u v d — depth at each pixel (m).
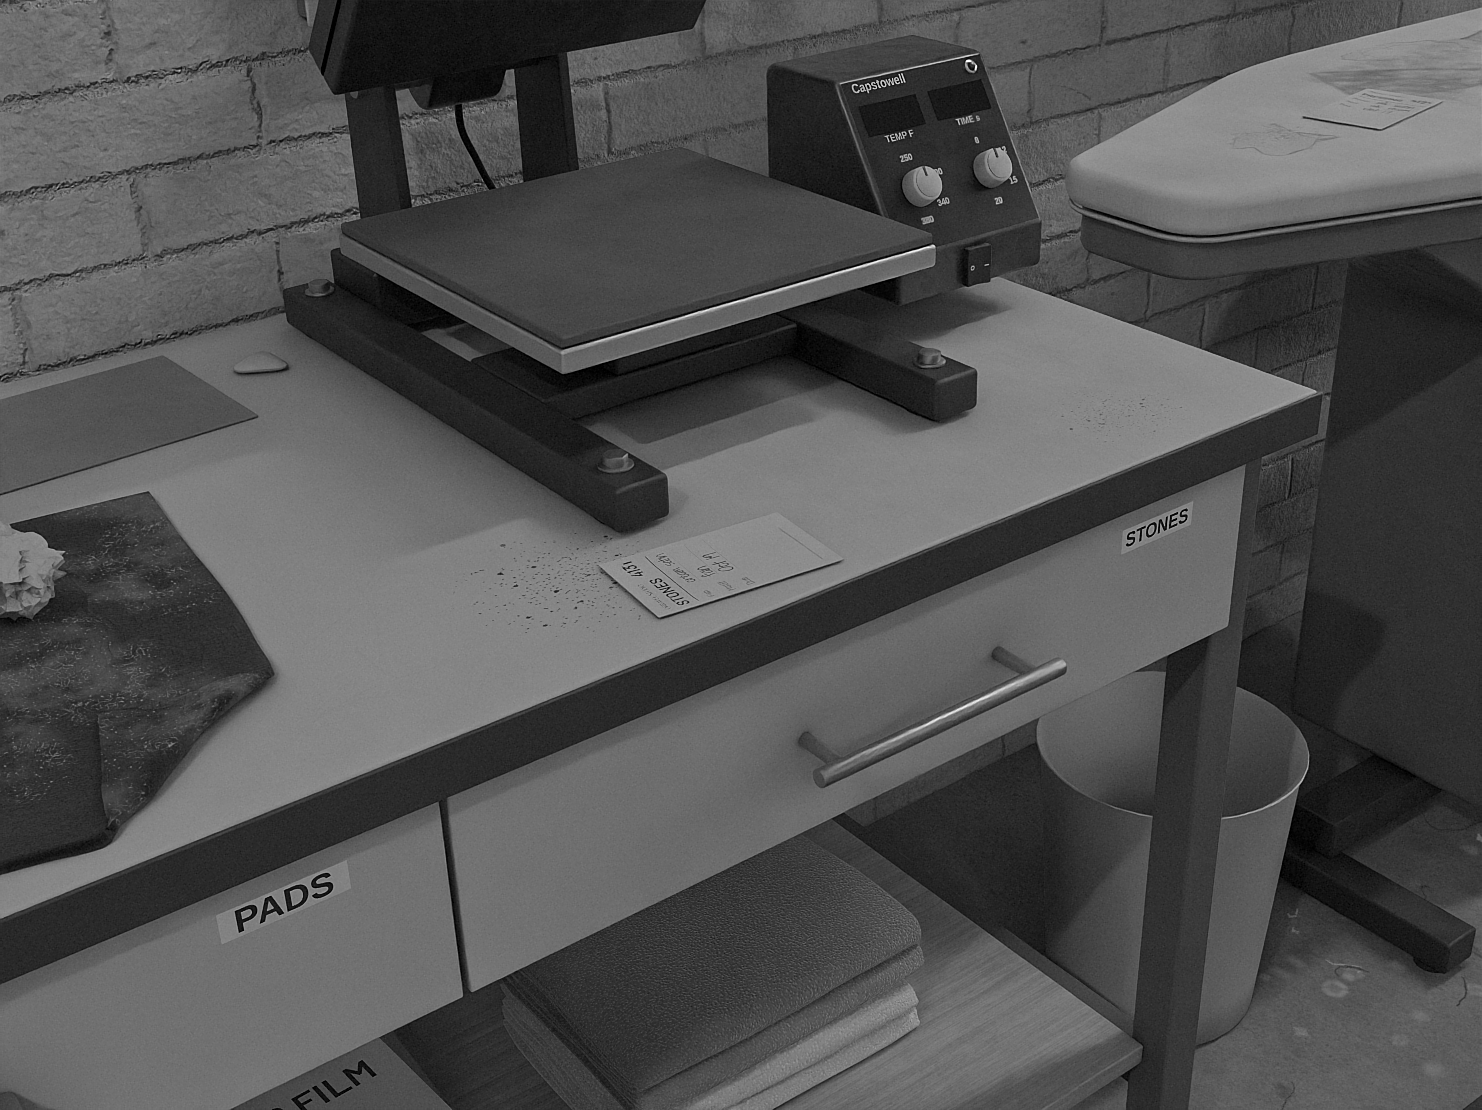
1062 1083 1.550
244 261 1.483
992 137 1.420
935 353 1.267
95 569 1.104
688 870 1.093
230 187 1.454
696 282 1.185
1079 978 1.881
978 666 1.191
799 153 1.412
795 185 1.428
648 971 1.511
